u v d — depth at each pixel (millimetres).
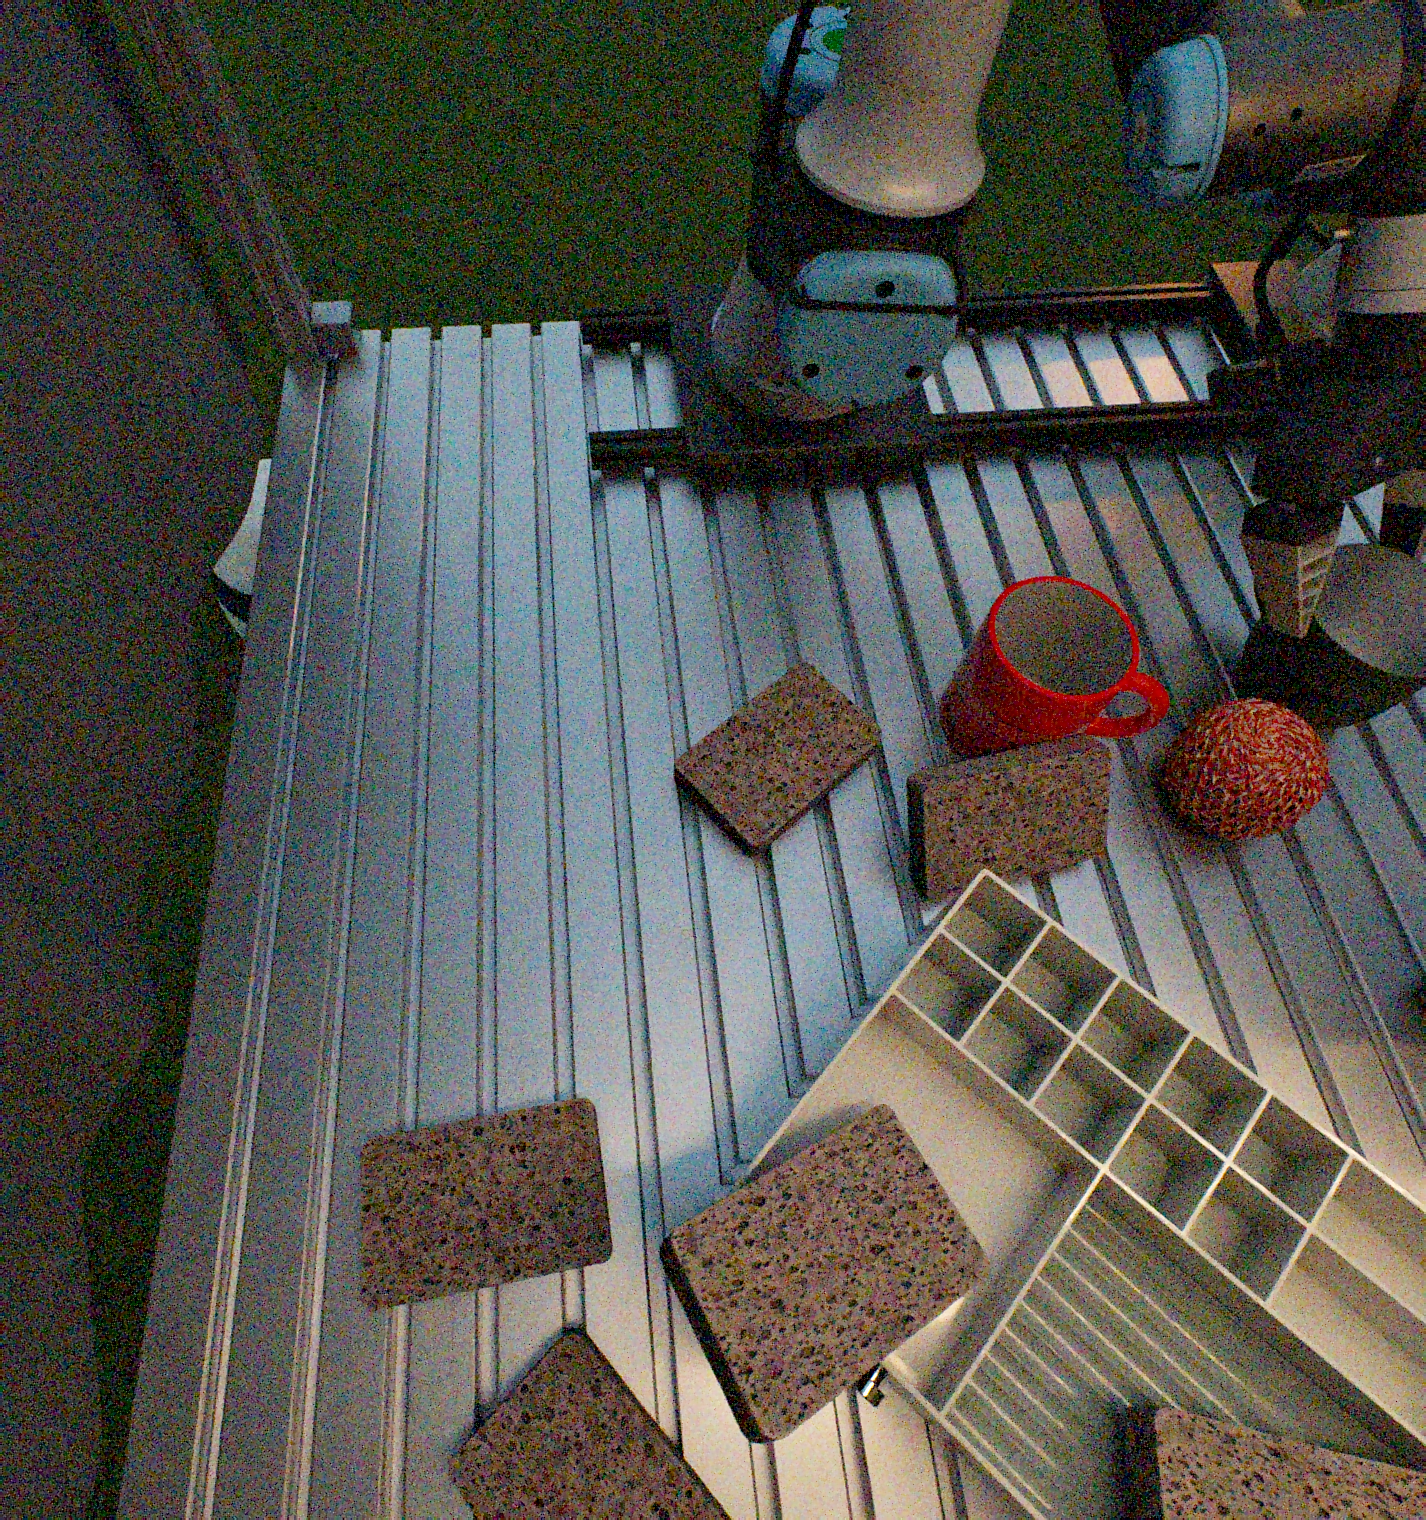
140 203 501
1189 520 637
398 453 643
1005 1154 382
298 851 502
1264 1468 311
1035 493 648
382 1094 445
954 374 699
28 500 393
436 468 653
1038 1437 336
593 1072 453
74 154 442
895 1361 346
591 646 571
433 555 616
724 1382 305
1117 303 717
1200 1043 369
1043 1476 330
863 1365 307
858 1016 426
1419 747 556
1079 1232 369
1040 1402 342
